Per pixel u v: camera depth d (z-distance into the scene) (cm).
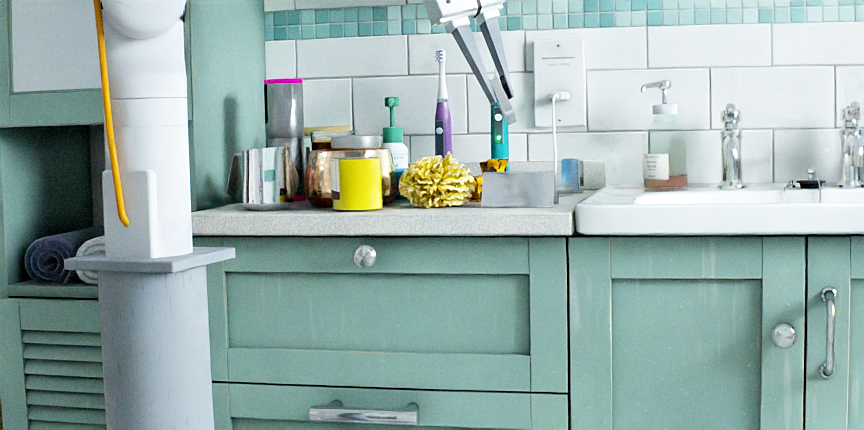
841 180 188.7
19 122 191.0
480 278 164.9
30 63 190.6
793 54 194.3
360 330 169.5
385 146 201.5
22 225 200.7
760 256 155.3
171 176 130.2
